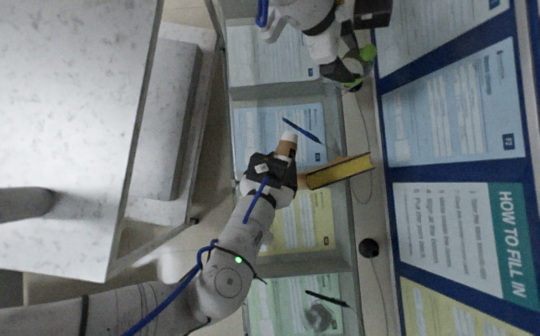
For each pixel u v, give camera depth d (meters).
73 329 0.233
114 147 0.704
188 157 1.381
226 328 1.561
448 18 0.530
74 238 0.694
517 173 0.439
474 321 0.523
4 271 1.072
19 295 1.140
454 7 0.518
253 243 0.390
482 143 0.484
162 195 1.272
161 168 1.277
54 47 0.715
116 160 0.703
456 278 0.550
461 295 0.544
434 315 0.607
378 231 0.732
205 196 1.592
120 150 0.704
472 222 0.510
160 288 0.292
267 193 0.469
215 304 0.296
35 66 0.713
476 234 0.505
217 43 1.422
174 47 1.302
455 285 0.554
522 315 0.449
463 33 0.505
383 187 0.721
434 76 0.565
